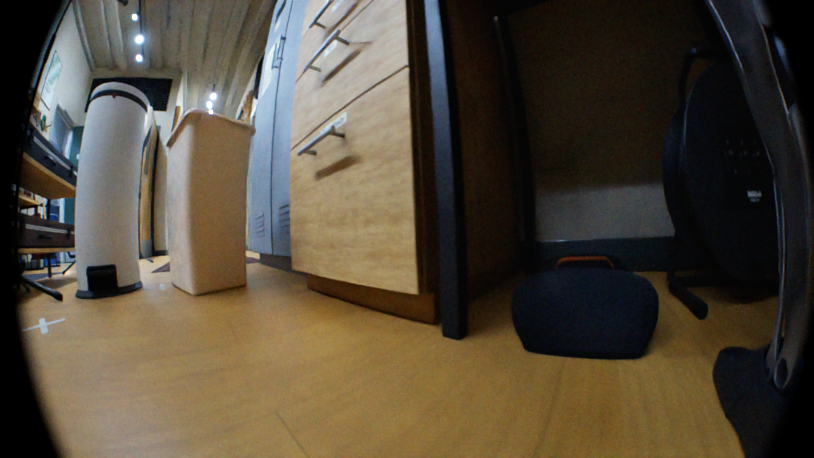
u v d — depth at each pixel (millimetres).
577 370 204
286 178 921
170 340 250
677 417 85
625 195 561
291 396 199
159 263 1486
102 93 272
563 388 183
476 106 548
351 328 390
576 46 606
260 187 1223
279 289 686
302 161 609
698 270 375
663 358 159
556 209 716
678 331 188
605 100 572
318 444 144
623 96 528
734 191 141
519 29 733
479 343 311
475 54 575
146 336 232
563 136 682
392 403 200
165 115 2670
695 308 195
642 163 514
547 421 149
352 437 155
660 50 399
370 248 425
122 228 445
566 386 185
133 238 515
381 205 402
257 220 1274
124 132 412
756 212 104
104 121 308
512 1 668
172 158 578
